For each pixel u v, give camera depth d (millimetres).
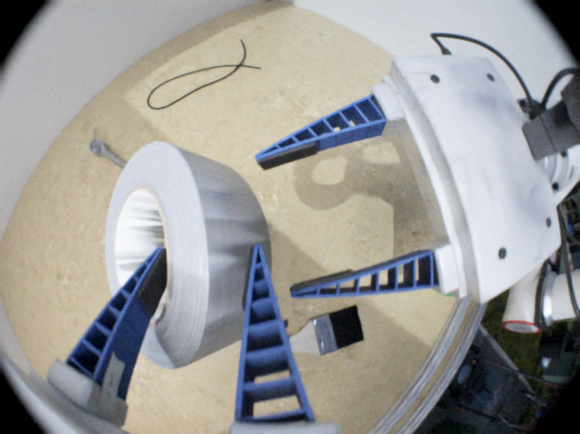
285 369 63
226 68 516
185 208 88
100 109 433
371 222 458
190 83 487
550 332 1516
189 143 443
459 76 86
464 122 84
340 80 559
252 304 70
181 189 90
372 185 481
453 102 86
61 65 252
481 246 78
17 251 283
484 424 1041
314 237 432
